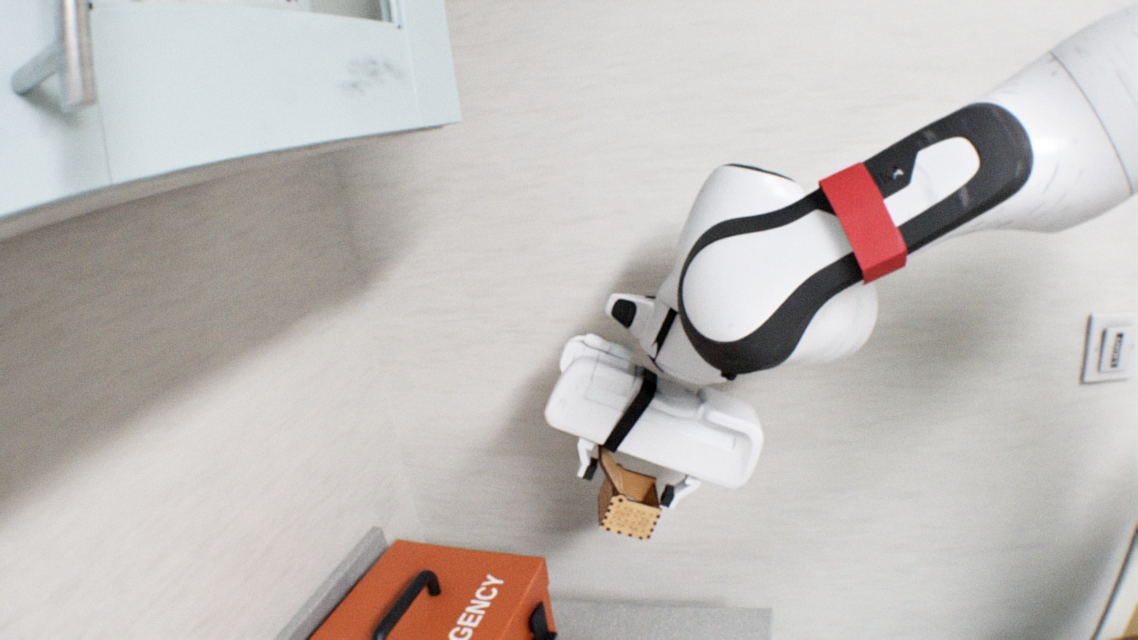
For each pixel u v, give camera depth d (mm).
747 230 392
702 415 563
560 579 901
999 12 506
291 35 298
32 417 384
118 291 475
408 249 798
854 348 463
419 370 851
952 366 643
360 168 781
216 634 540
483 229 760
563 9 649
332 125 335
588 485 833
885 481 710
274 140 290
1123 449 590
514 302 779
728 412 561
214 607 545
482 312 796
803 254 364
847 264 347
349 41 348
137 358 493
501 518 894
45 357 400
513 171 726
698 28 616
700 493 789
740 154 647
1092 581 651
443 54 464
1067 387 600
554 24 658
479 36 685
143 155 215
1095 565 643
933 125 316
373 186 784
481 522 907
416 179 764
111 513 448
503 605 609
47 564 376
